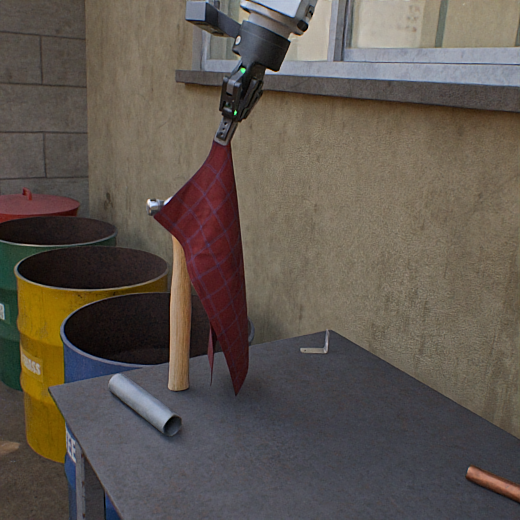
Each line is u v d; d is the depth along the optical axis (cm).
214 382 106.0
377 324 130.2
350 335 138.2
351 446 89.8
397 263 123.2
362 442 91.0
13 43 260.2
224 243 91.4
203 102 186.4
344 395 104.5
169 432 89.9
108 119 261.1
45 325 168.2
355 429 94.3
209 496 77.1
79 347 152.4
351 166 132.0
